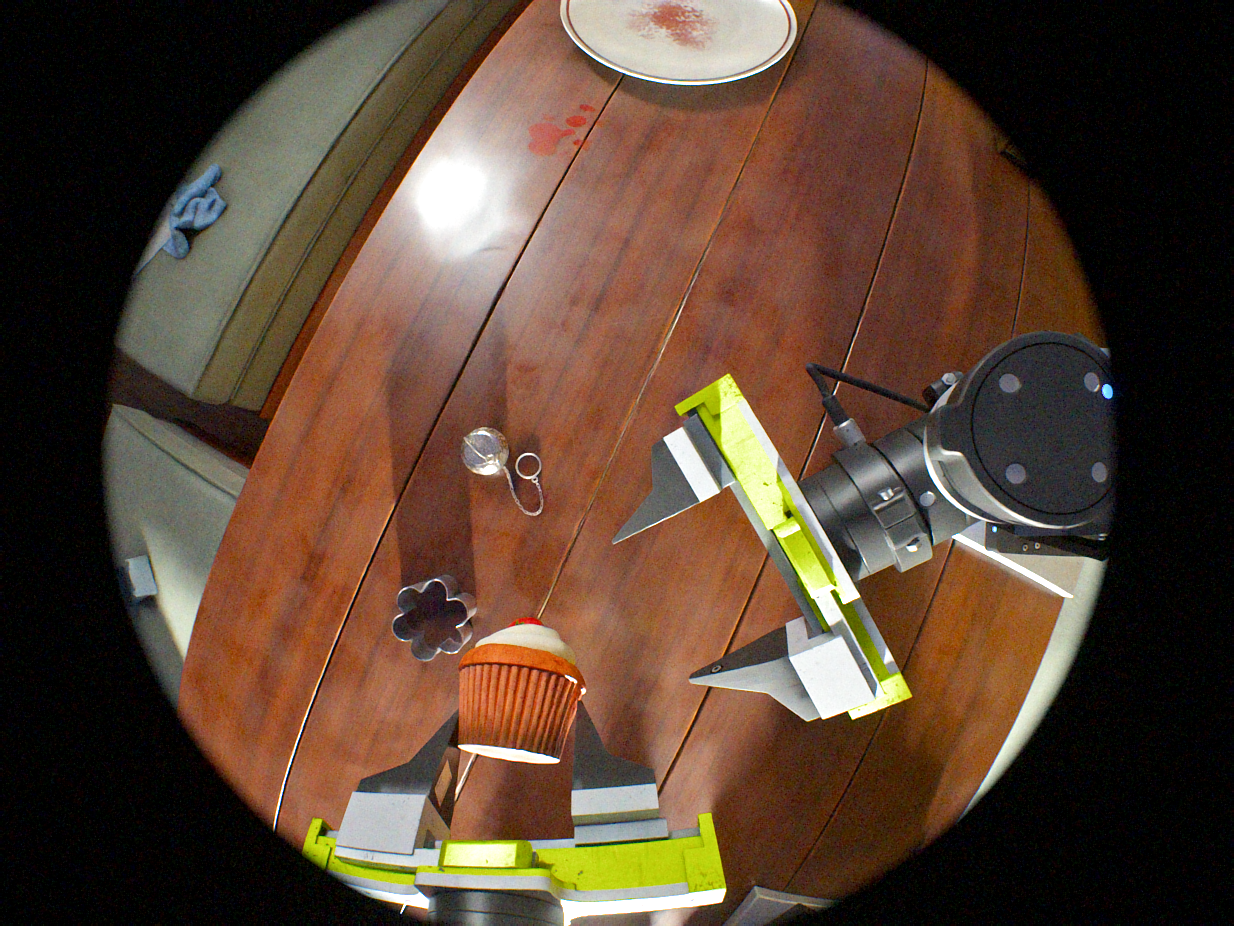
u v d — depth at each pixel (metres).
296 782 0.364
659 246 0.411
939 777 0.350
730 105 0.427
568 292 0.408
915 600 0.370
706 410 0.224
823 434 0.388
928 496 0.177
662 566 0.379
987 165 0.416
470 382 0.401
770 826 0.351
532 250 0.413
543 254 0.413
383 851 0.155
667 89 0.431
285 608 0.382
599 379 0.398
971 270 0.402
